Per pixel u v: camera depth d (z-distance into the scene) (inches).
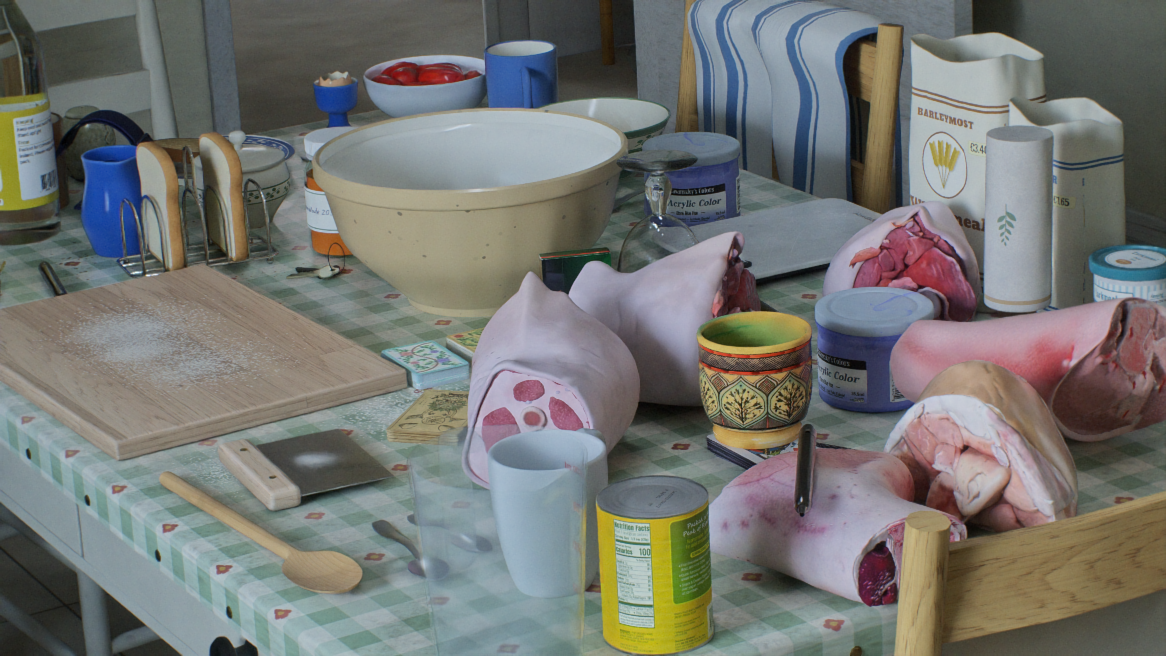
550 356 89.71
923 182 104.91
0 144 116.60
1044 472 83.75
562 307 91.96
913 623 72.79
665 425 95.12
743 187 120.83
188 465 93.92
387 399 98.82
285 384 98.59
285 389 98.11
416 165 112.12
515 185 102.26
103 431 95.19
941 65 102.80
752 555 82.87
